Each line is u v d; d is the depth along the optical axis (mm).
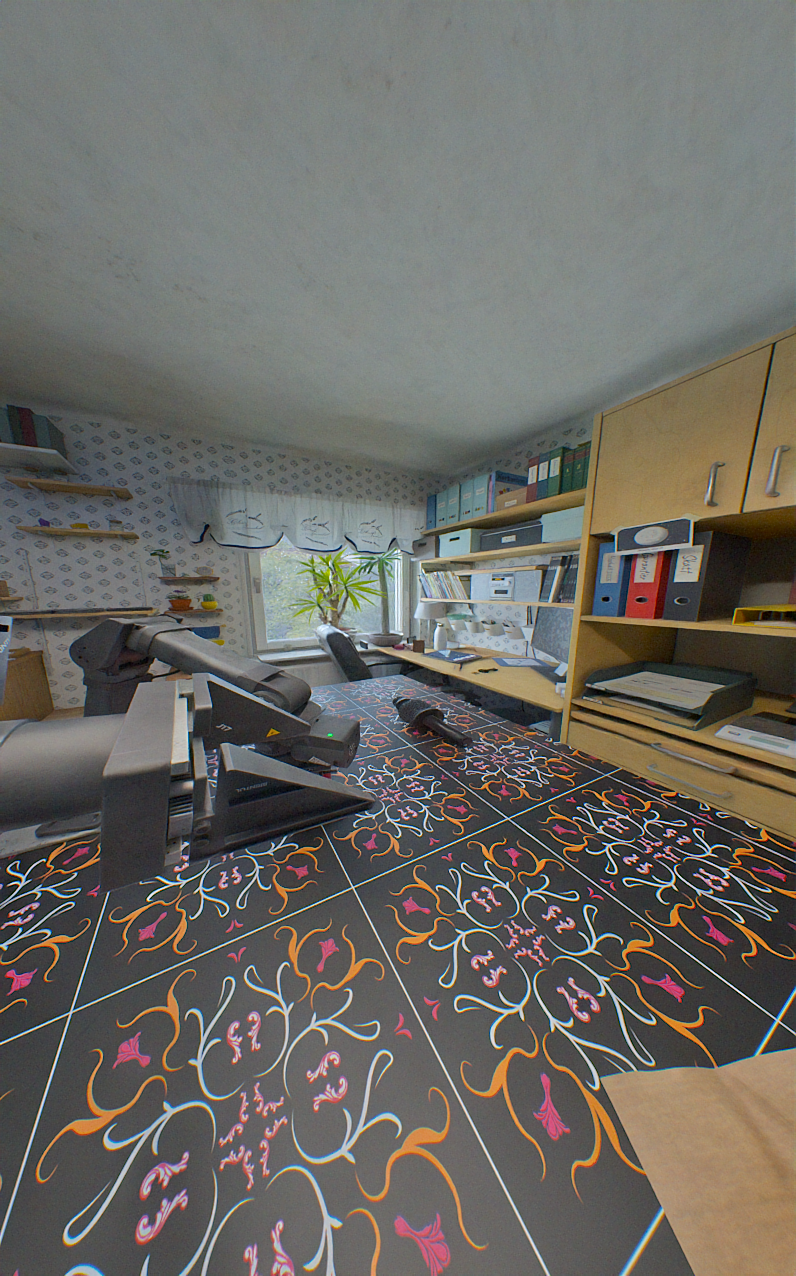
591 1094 204
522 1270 152
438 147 557
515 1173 177
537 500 1388
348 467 1905
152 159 569
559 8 424
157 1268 153
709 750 755
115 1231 162
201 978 267
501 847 398
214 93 494
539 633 1522
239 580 1748
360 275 783
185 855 391
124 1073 215
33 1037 233
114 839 104
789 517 681
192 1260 155
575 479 1252
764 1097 198
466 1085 208
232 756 113
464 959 279
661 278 799
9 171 583
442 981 263
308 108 510
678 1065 216
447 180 602
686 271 782
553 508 1448
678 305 876
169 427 1491
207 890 345
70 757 118
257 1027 237
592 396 1293
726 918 311
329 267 763
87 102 502
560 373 1151
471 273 781
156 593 1593
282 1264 154
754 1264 152
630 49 457
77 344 993
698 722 759
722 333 976
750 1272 150
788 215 665
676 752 788
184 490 1540
